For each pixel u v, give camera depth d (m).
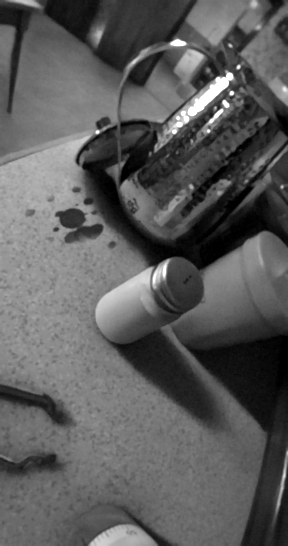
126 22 2.168
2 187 0.204
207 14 3.681
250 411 0.279
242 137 0.157
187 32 4.132
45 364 0.170
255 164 0.174
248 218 0.270
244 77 0.130
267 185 0.333
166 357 0.239
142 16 2.080
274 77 2.123
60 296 0.200
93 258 0.236
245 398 0.283
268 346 0.364
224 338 0.211
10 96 1.221
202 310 0.214
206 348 0.246
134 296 0.154
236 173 0.181
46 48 1.984
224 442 0.235
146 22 2.135
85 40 2.654
